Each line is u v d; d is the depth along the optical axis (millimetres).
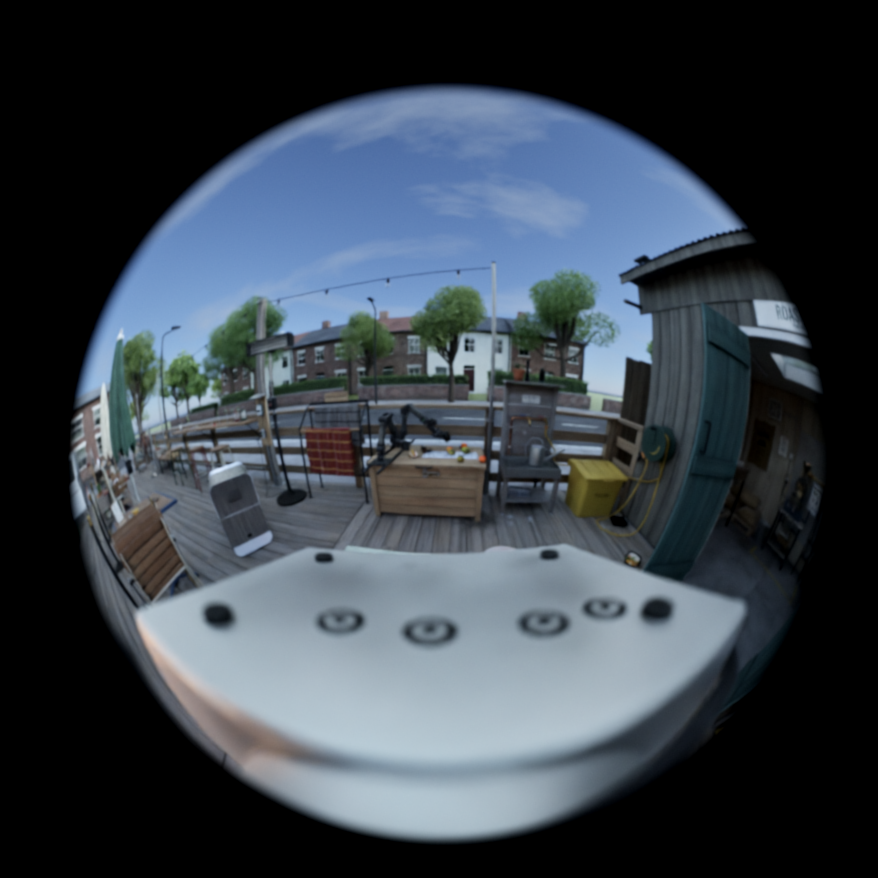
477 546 1914
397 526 2157
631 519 2049
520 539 1986
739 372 548
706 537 959
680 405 1331
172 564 536
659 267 898
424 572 58
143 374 3692
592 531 2026
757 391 1183
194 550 1283
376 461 2027
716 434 755
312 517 2184
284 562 53
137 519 371
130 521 322
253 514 1529
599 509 2209
